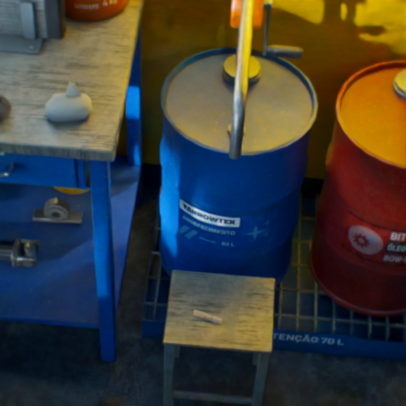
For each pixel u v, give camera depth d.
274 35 2.761
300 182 2.611
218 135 2.454
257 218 2.592
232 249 2.673
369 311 2.827
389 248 2.618
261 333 2.486
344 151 2.507
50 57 2.348
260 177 2.476
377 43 2.754
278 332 2.829
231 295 2.556
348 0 2.655
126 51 2.373
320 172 3.150
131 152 3.048
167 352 2.497
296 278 3.060
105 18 2.439
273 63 2.632
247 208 2.544
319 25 2.724
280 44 2.783
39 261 2.841
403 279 2.719
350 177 2.527
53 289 2.781
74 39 2.393
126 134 3.093
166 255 2.872
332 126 2.999
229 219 2.582
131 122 2.954
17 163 2.259
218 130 2.465
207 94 2.546
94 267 2.835
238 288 2.571
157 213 3.091
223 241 2.650
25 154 2.235
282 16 2.711
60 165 2.253
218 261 2.715
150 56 2.852
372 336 2.935
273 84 2.580
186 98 2.533
